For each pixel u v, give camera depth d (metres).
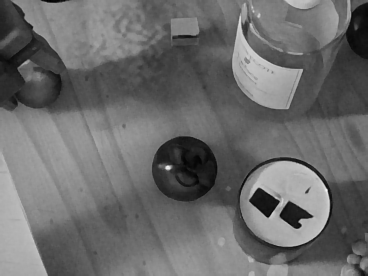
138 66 0.906
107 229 0.850
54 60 0.824
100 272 0.836
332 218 0.860
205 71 0.907
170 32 0.920
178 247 0.846
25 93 0.854
